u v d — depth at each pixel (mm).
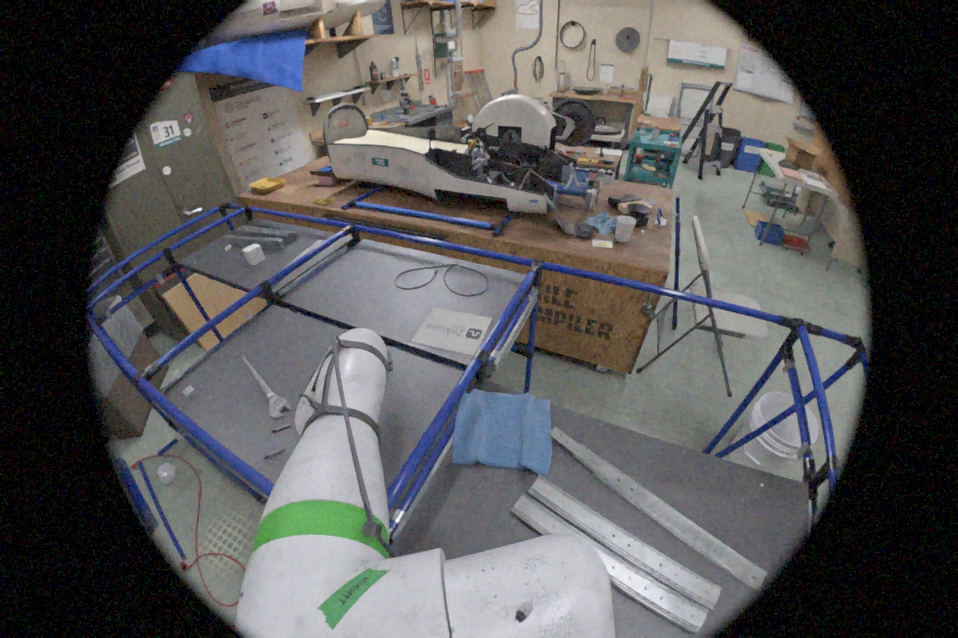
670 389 1963
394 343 1096
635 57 5016
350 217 2130
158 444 1763
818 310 2429
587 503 680
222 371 995
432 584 212
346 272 1392
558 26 5194
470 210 2029
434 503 695
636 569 561
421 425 838
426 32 4533
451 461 765
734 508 640
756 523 609
